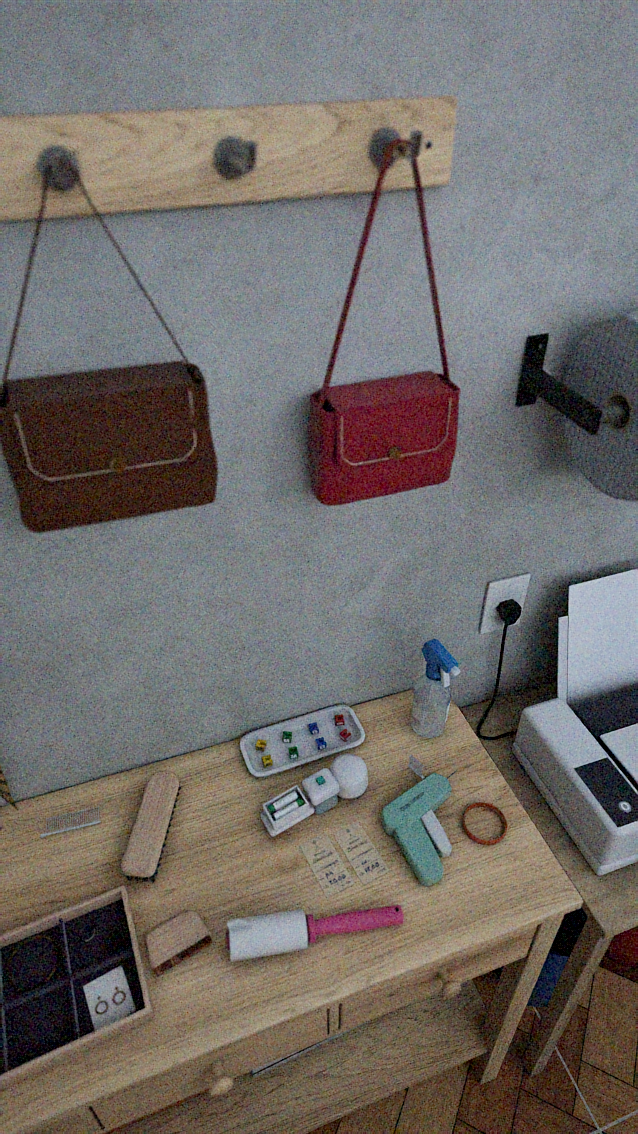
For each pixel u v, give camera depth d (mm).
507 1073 1489
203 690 1135
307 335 840
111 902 999
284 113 681
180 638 1053
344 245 792
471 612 1248
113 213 697
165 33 630
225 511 947
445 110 728
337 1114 1291
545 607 1312
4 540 864
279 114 680
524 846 1069
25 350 744
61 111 637
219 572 1005
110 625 995
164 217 715
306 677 1202
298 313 820
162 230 721
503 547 1176
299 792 1090
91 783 1158
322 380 881
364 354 880
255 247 761
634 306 976
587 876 1136
